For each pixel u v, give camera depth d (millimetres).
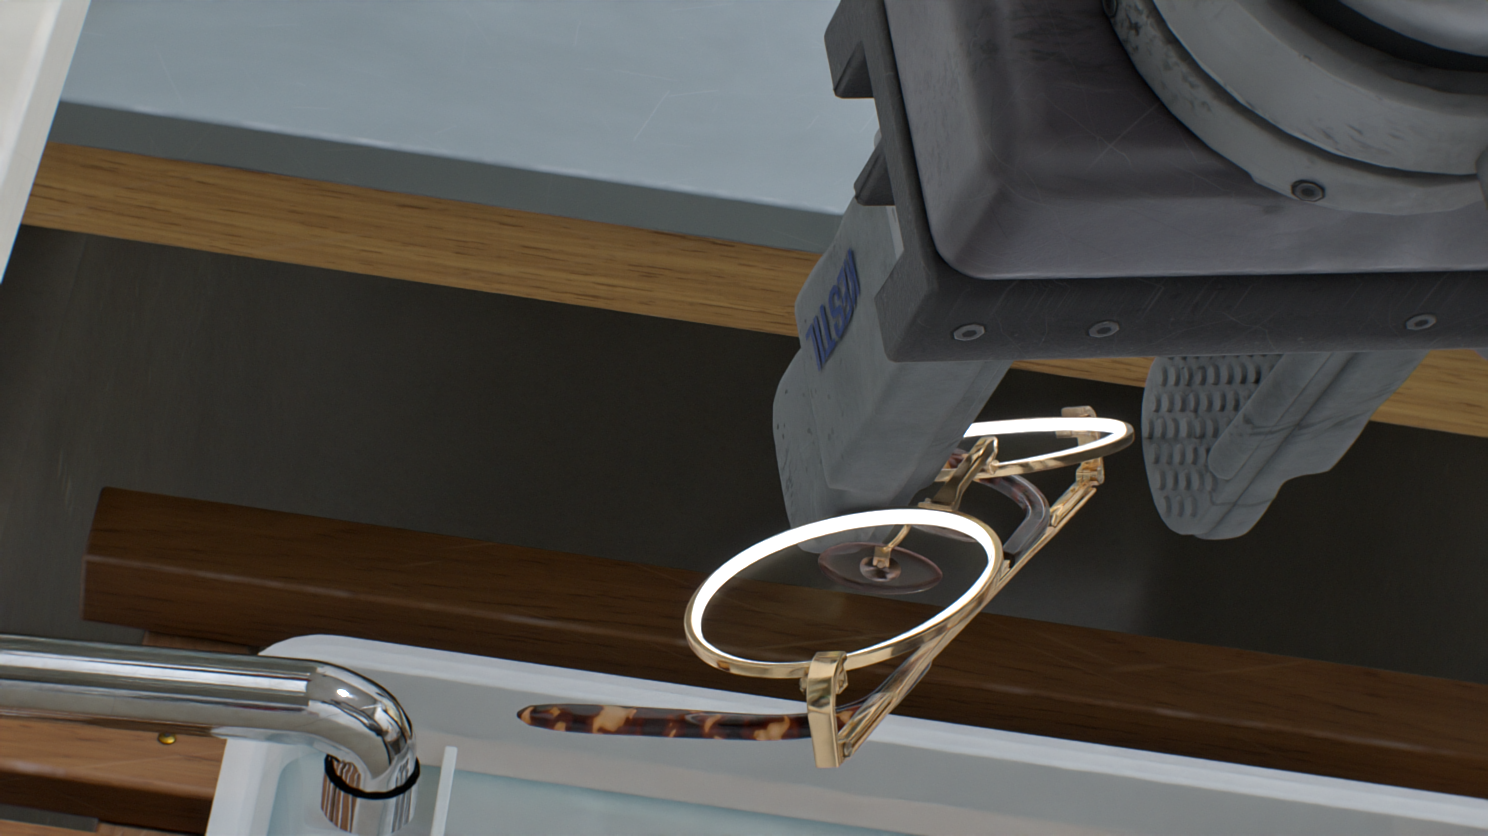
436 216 1365
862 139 1372
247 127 1336
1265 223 531
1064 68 518
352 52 1372
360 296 2324
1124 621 2219
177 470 1955
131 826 1410
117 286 1727
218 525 1482
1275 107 501
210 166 1358
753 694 1480
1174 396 646
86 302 1653
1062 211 520
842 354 600
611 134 1356
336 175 1345
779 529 2246
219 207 1368
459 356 2315
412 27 1386
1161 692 1480
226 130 1337
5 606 1526
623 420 2296
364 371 2285
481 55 1380
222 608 1472
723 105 1376
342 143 1338
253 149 1341
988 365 581
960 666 1477
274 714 1122
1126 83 519
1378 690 1496
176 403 1939
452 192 1346
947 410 589
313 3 1389
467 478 2242
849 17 562
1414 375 1378
